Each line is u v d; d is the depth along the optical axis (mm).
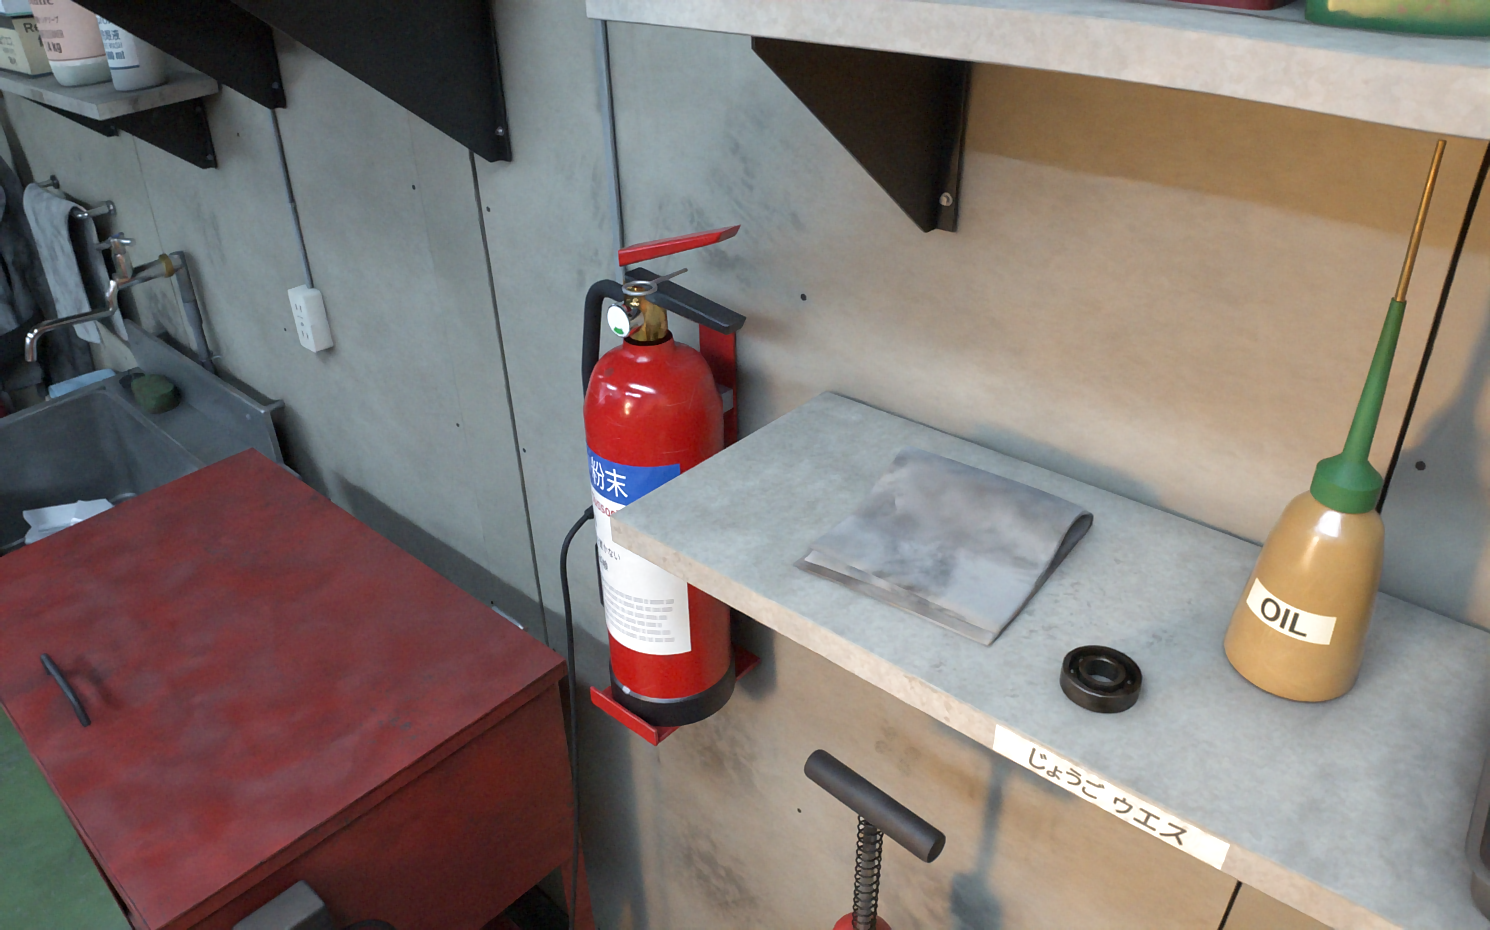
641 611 913
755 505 696
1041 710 526
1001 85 641
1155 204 606
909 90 629
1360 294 546
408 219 1184
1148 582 613
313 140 1263
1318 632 501
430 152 1094
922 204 683
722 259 868
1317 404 586
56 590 1267
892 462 695
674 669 945
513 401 1190
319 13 827
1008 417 737
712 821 1272
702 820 1288
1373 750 490
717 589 640
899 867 1046
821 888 1163
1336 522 486
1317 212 545
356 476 1596
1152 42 360
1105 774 488
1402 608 581
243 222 1507
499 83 964
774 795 1151
